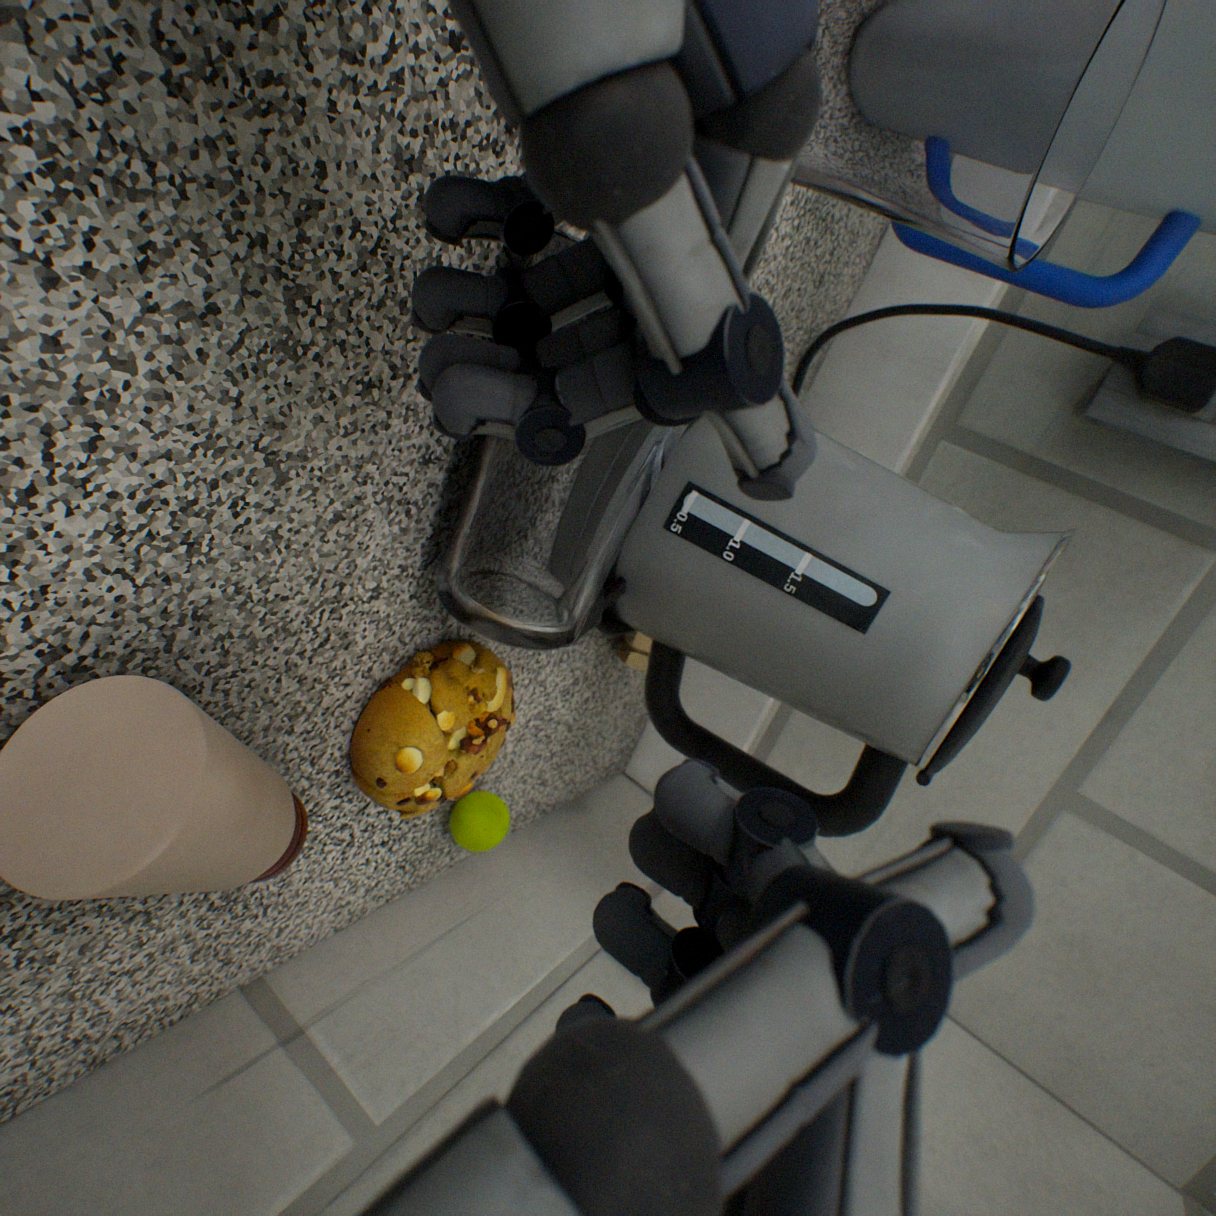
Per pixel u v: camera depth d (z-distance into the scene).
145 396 0.199
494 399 0.139
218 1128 0.327
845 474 0.368
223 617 0.255
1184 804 0.497
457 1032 0.412
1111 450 0.502
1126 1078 0.527
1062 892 0.538
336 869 0.394
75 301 0.176
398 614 0.328
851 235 0.504
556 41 0.082
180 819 0.198
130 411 0.198
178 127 0.175
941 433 0.558
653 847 0.146
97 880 0.192
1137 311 0.488
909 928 0.082
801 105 0.102
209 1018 0.368
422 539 0.316
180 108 0.173
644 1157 0.063
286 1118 0.341
